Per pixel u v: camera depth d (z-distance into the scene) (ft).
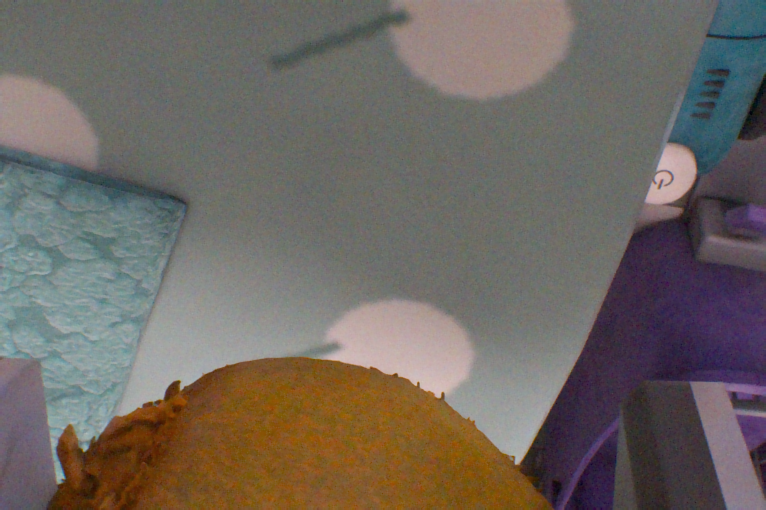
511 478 0.368
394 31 0.687
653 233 4.504
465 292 0.809
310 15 0.683
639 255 4.466
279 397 0.350
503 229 0.773
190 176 0.762
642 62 0.688
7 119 0.742
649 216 4.549
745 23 3.139
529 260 0.788
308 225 0.781
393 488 0.337
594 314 0.825
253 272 0.810
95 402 0.895
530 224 0.769
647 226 4.580
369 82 0.710
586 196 0.752
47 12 0.691
